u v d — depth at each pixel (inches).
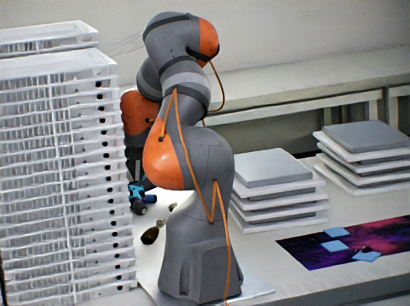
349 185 121.99
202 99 94.78
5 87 87.02
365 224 109.79
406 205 114.90
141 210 118.75
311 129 218.90
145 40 99.85
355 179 119.17
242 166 114.67
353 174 121.20
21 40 99.86
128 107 111.44
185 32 98.89
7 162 89.16
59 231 92.60
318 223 111.10
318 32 212.34
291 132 217.58
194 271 92.21
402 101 223.91
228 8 204.39
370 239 105.22
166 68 96.76
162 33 98.14
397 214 112.18
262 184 109.30
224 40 206.23
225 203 92.37
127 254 95.76
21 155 89.27
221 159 90.37
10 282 92.13
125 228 93.90
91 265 94.56
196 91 94.57
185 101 93.81
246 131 214.11
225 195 91.92
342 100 186.47
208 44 100.16
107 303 94.74
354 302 96.74
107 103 89.60
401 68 192.73
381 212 113.27
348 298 94.72
